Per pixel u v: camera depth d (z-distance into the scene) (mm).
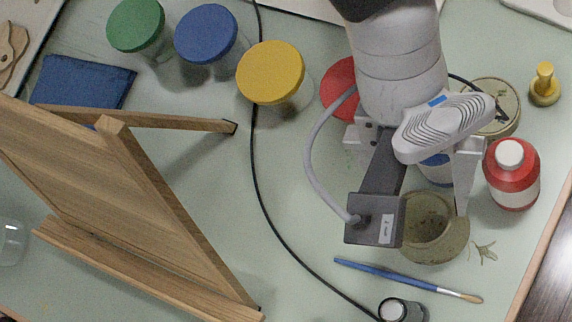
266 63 756
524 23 836
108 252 761
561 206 811
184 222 563
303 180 817
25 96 838
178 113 830
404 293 801
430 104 551
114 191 562
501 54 831
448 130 540
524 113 823
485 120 559
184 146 825
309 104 828
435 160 693
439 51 532
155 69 837
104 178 539
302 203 814
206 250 620
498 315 797
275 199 815
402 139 531
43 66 831
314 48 836
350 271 805
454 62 831
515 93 794
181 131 827
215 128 779
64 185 620
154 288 743
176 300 740
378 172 547
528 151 679
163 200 520
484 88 796
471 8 839
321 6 832
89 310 803
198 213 815
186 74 835
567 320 1533
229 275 688
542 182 813
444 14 838
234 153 822
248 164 821
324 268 805
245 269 806
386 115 557
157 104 832
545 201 811
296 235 810
